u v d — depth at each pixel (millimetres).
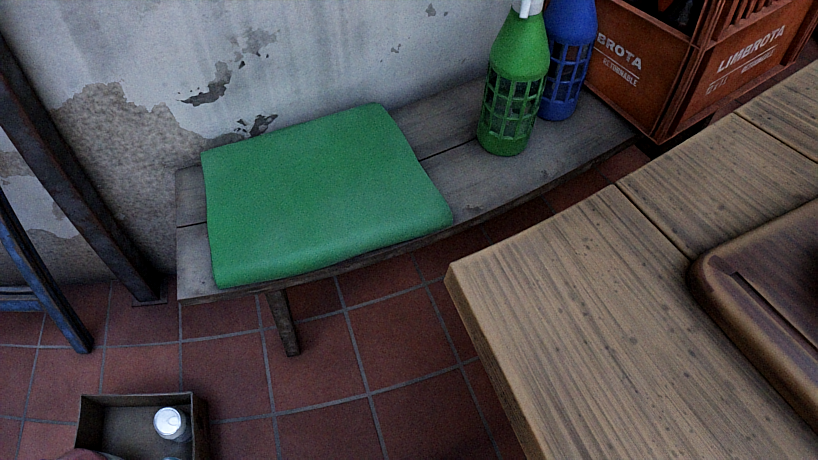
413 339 593
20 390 727
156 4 619
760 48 278
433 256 733
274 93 687
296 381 613
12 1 622
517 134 456
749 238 92
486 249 190
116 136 737
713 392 68
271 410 574
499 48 450
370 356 601
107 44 651
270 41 642
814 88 120
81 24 636
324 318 718
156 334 810
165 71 671
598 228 158
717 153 140
